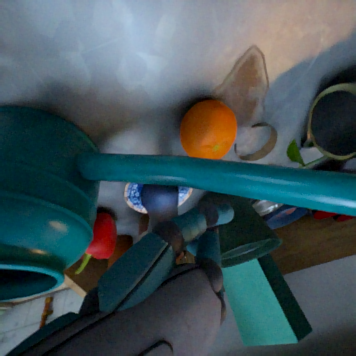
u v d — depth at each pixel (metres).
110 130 0.175
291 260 0.463
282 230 0.515
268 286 0.295
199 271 0.067
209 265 0.072
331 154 0.197
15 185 0.097
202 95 0.168
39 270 0.100
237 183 0.083
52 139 0.134
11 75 0.125
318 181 0.068
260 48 0.147
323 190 0.067
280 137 0.237
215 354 0.405
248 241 0.218
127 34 0.122
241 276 0.341
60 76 0.132
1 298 0.129
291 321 0.266
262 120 0.208
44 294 0.579
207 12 0.122
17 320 0.555
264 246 0.293
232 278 0.357
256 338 0.293
